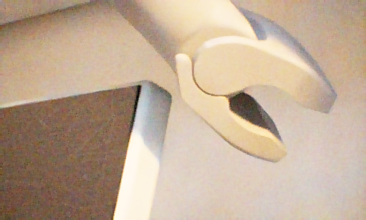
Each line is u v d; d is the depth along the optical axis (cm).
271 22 78.9
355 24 96.7
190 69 71.6
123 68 116.8
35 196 80.6
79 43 122.4
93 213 75.3
